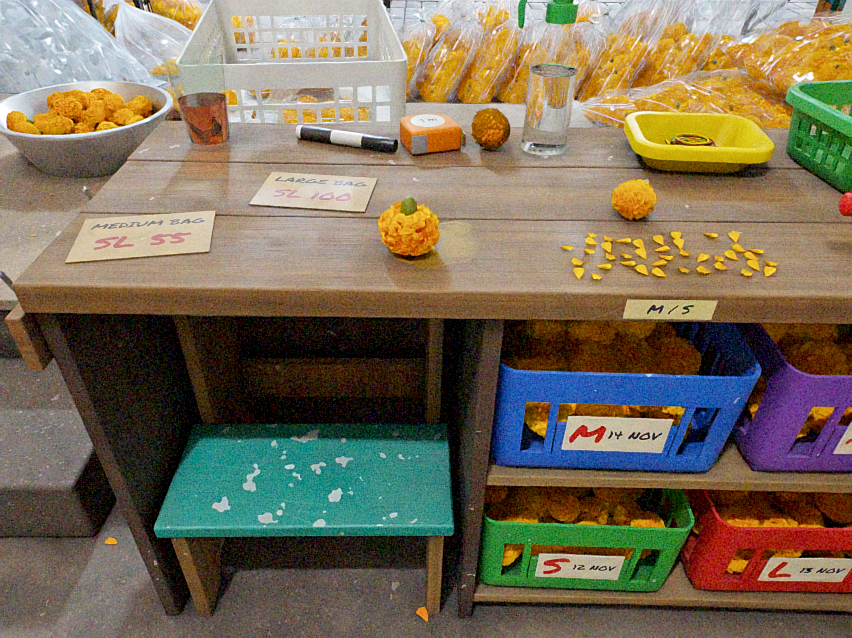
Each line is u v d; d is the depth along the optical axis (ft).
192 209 2.101
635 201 1.993
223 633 2.788
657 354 2.412
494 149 2.544
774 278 1.806
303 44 4.923
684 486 2.296
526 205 2.157
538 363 2.247
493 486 2.892
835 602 2.757
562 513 2.793
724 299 1.746
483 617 2.854
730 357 2.194
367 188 2.233
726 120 2.535
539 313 1.779
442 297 1.748
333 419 3.788
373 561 3.066
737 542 2.515
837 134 2.210
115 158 4.580
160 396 2.585
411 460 2.684
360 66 3.397
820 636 2.822
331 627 2.811
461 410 2.805
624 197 2.016
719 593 2.775
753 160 2.267
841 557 2.747
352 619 2.840
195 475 2.611
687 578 2.827
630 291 1.746
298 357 3.495
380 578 2.996
